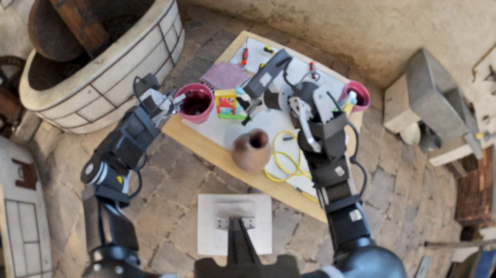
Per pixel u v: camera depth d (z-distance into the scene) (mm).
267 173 609
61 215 1051
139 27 1154
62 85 944
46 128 1432
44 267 652
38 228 820
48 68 1396
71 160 1297
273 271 154
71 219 1054
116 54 1048
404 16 892
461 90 771
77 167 1274
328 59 1813
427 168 1227
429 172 1200
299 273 141
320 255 1009
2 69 1018
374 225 1063
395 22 1006
